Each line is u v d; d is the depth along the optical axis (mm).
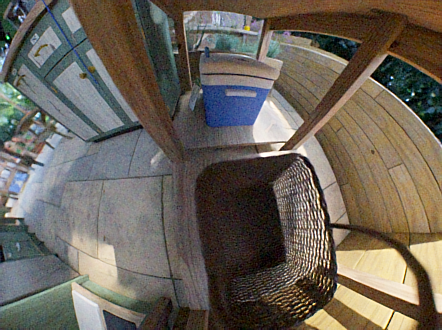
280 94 1114
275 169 253
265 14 192
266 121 545
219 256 172
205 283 183
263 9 153
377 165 206
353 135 362
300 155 205
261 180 324
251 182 313
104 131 488
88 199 349
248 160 188
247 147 622
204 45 1536
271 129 515
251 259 229
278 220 297
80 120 301
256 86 296
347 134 409
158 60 307
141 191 451
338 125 474
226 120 458
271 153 438
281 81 998
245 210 316
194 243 258
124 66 73
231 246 252
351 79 97
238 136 472
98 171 463
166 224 390
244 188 355
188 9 183
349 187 408
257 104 381
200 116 531
